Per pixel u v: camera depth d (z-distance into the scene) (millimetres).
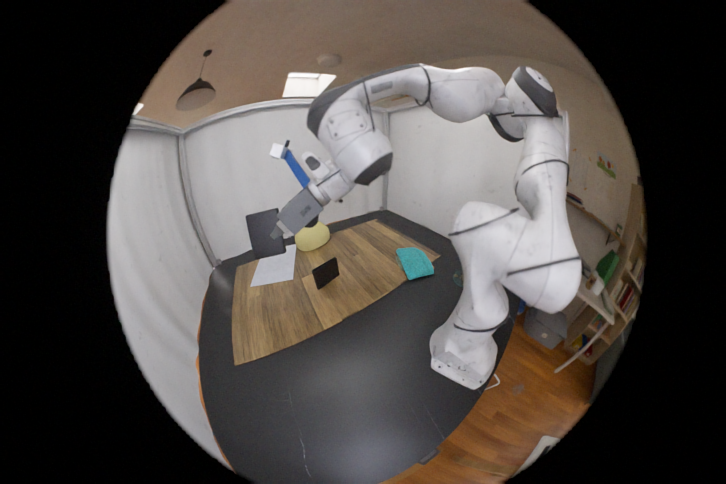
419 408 204
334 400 222
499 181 546
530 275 126
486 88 151
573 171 490
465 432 328
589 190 371
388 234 902
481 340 223
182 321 172
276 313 418
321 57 977
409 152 910
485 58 647
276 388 213
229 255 642
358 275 608
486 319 198
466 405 183
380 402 226
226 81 631
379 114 908
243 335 313
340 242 822
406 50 939
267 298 465
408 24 499
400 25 526
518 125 186
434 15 313
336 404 214
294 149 697
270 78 1107
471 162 626
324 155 829
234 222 619
